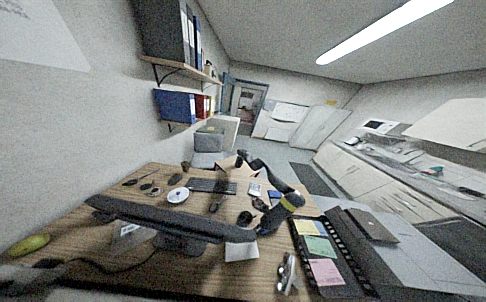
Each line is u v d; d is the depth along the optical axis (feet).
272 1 2.821
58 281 1.314
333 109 8.491
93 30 1.501
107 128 1.964
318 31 3.599
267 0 2.818
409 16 2.293
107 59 1.715
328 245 1.869
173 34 2.006
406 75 5.611
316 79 8.286
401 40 3.362
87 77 1.566
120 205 0.938
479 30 2.629
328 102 9.287
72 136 1.583
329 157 7.276
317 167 8.320
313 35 3.834
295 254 1.693
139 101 2.390
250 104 39.043
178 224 0.898
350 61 5.189
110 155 2.131
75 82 1.475
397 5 2.397
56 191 1.580
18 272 0.920
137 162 2.772
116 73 1.871
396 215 2.260
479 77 4.013
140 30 2.039
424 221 3.302
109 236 1.540
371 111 7.220
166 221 0.900
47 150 1.408
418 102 5.304
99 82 1.700
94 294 0.764
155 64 2.469
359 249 1.758
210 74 3.892
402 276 1.359
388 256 1.537
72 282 1.343
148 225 0.989
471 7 2.194
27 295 0.885
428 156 4.605
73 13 1.317
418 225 3.314
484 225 2.556
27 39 1.103
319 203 2.806
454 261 1.618
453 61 3.906
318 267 1.586
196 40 2.442
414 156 4.956
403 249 1.657
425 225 3.134
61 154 1.530
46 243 1.385
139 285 1.213
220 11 3.478
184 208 2.064
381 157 5.710
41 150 1.365
